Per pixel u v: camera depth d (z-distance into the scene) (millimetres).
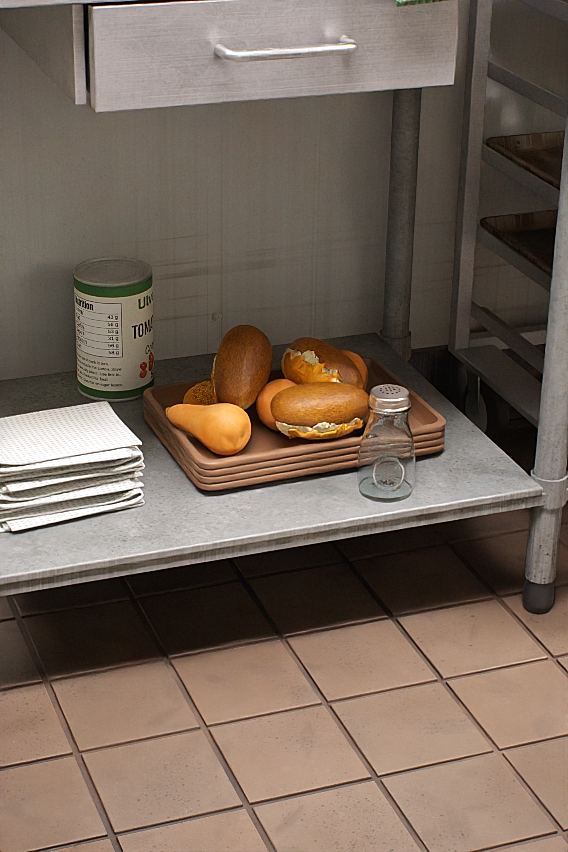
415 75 1876
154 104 1786
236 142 2507
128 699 2112
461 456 2284
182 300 2582
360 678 2162
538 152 2618
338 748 2029
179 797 1940
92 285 2349
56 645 2218
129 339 2384
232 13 1774
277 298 2637
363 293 2687
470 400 2737
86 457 2079
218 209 2541
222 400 2234
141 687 2135
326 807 1929
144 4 1739
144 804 1928
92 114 2413
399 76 1870
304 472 2200
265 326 2650
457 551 2460
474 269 2740
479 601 2342
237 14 1777
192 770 1986
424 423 2294
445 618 2293
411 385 2489
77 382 2478
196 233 2545
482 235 2628
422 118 2597
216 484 2157
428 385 2490
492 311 2786
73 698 2112
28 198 2431
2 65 2340
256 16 1785
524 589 2304
